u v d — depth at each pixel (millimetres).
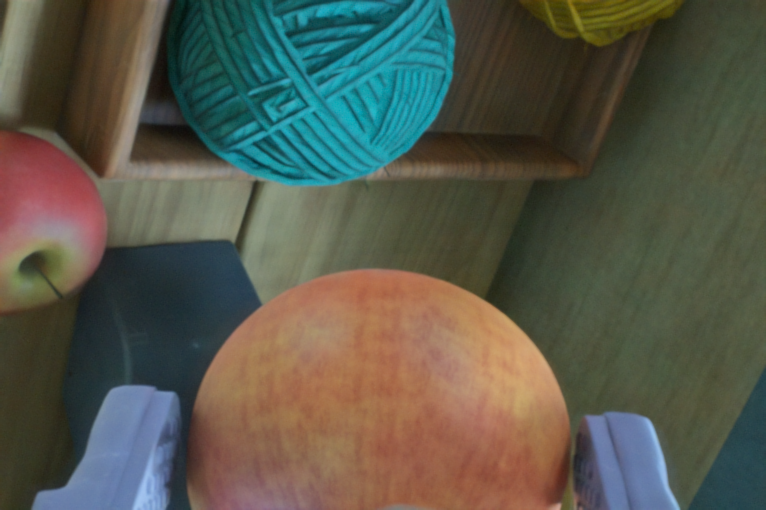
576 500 210
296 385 192
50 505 173
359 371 191
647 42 578
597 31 475
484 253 615
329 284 209
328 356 194
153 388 207
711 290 557
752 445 543
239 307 494
